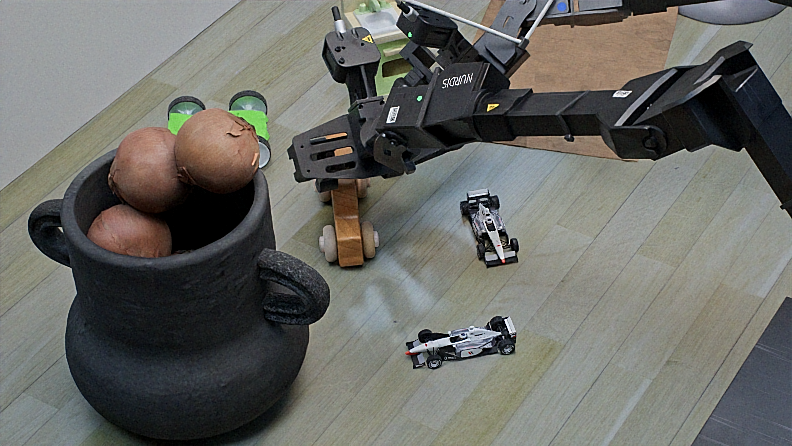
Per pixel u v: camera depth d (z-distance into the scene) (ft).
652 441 4.610
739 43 3.925
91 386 4.545
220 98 6.053
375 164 4.993
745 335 4.929
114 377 4.479
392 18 5.860
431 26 4.988
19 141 5.672
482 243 5.280
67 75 5.782
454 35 5.071
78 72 5.830
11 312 5.171
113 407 4.525
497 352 4.921
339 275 5.234
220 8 6.477
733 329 4.952
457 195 5.530
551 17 5.171
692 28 6.270
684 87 3.945
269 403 4.611
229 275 4.317
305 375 4.884
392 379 4.853
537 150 5.707
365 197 5.545
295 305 4.465
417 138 4.609
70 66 5.780
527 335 4.974
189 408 4.467
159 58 6.229
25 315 5.156
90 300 4.410
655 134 3.895
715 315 5.004
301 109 5.972
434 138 4.545
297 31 6.390
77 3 5.701
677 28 6.275
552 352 4.910
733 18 6.258
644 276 5.160
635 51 6.158
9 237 5.468
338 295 5.159
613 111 4.032
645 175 5.566
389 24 5.883
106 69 5.965
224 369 4.463
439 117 4.484
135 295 4.280
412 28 5.019
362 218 5.457
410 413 4.739
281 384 4.605
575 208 5.445
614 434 4.637
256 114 5.794
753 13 6.261
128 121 5.964
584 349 4.914
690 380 4.791
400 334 5.004
